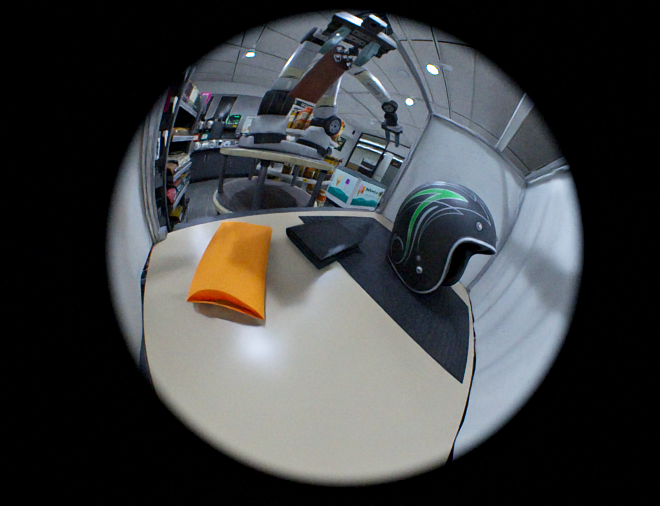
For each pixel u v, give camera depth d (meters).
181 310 0.055
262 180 0.352
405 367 0.126
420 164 0.517
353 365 0.117
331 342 0.135
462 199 0.172
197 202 1.101
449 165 0.420
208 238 0.151
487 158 0.262
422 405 0.065
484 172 0.306
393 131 0.495
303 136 0.473
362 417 0.056
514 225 0.232
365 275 0.255
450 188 0.194
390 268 0.311
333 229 0.293
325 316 0.161
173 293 0.056
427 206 0.219
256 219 0.249
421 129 0.417
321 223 0.294
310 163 0.388
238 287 0.107
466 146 0.320
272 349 0.099
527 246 0.125
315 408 0.059
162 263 0.057
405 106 1.329
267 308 0.134
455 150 0.369
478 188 0.357
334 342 0.136
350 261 0.270
